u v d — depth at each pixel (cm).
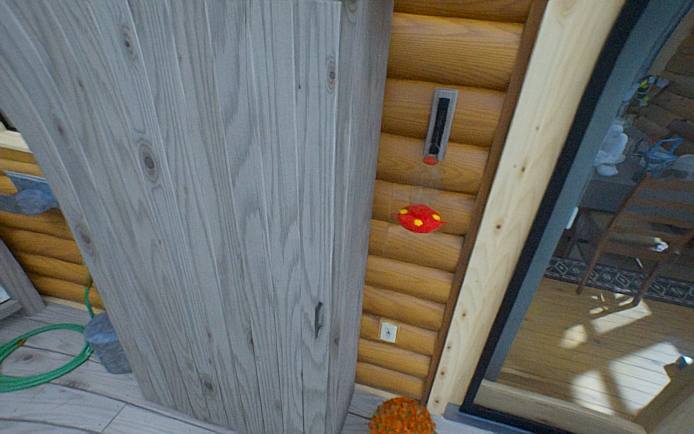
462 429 185.5
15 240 215.2
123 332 150.6
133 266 125.2
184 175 98.0
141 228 113.9
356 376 196.2
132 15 78.8
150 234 114.2
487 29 101.7
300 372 131.2
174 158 95.9
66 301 242.3
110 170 104.5
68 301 242.4
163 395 171.2
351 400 195.1
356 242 116.5
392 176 131.4
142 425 178.1
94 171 106.5
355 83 77.7
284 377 135.7
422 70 110.7
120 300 138.6
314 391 135.1
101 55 85.9
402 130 122.4
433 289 151.4
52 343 214.5
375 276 156.3
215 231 105.9
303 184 89.3
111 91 90.4
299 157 85.7
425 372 179.6
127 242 119.3
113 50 84.4
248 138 86.8
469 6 99.6
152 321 140.2
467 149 121.0
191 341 140.0
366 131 97.8
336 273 104.7
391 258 154.2
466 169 121.5
